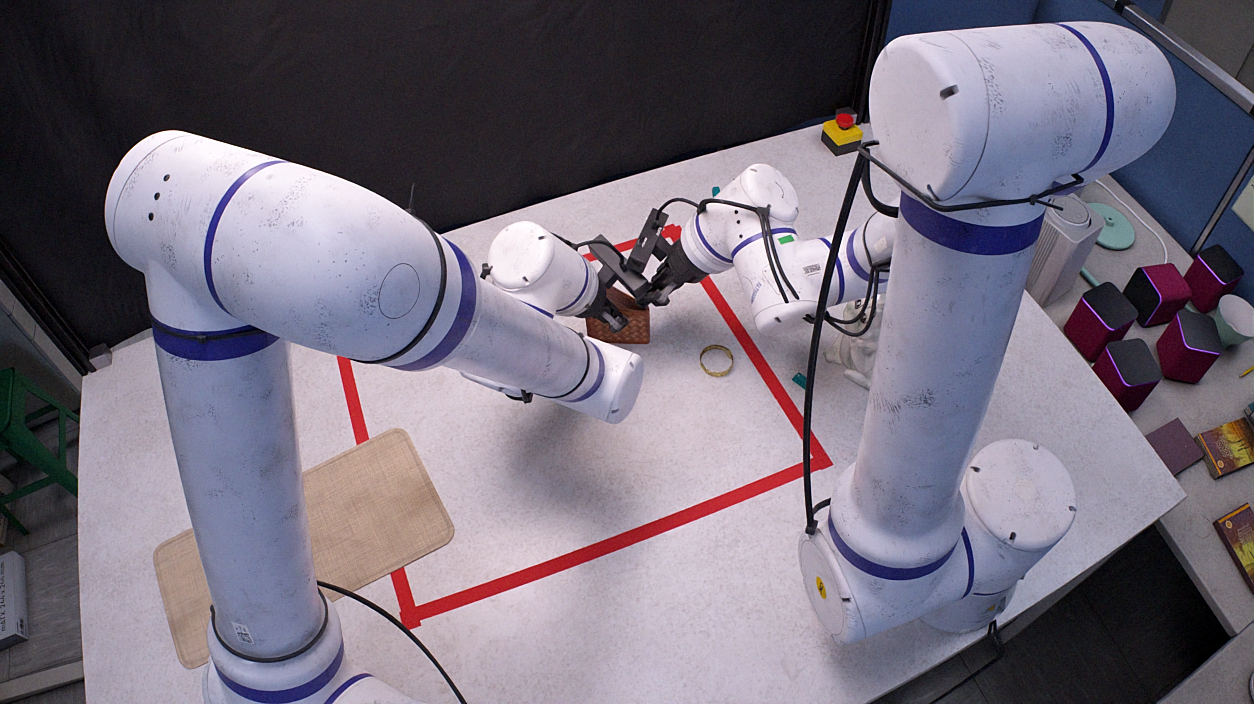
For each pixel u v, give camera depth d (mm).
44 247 1209
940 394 638
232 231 460
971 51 461
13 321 2040
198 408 559
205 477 594
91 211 1200
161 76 1098
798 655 1054
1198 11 3519
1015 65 458
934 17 1867
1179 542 1271
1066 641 1865
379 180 1455
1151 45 489
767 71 1619
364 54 1241
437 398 1346
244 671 708
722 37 1506
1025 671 1827
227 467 591
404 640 1081
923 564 786
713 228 1110
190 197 477
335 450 1285
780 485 1224
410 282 495
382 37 1227
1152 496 1166
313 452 1283
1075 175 529
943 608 1032
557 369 830
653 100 1572
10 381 1951
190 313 518
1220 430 1396
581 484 1237
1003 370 1344
